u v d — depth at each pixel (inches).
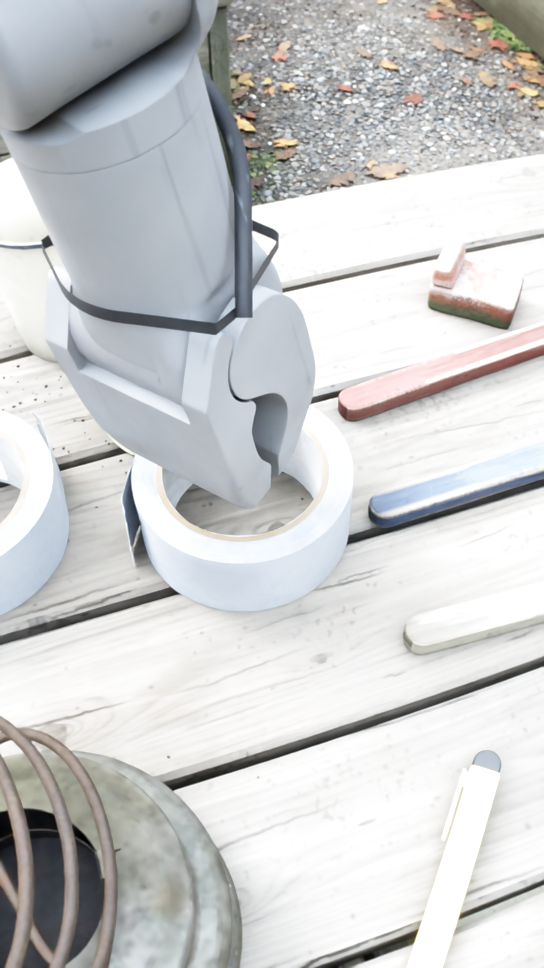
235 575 17.16
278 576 17.40
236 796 16.04
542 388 21.71
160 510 17.56
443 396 21.59
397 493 19.33
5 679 17.44
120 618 18.22
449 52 97.57
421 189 26.60
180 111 10.10
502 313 22.49
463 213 25.87
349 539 19.60
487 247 25.30
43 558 18.23
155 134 10.02
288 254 24.79
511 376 21.96
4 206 21.31
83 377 14.60
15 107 8.86
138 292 11.93
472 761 16.07
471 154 84.14
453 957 14.27
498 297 22.48
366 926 14.63
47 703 17.14
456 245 22.74
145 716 16.97
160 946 12.06
